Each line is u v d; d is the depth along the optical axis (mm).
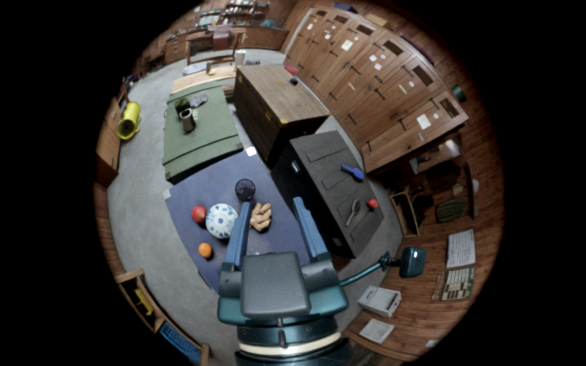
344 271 1293
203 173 466
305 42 1476
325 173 795
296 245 560
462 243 661
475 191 603
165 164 437
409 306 709
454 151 952
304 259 553
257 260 57
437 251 1097
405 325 462
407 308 703
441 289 492
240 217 132
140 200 529
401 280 1255
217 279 358
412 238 1900
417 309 559
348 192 838
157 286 348
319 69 1748
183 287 537
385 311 763
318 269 72
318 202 788
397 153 1341
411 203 1826
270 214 533
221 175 504
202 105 623
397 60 753
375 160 1700
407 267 196
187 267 647
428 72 517
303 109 843
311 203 859
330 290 57
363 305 1110
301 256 552
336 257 1308
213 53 1439
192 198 415
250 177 564
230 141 663
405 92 989
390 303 829
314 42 1373
